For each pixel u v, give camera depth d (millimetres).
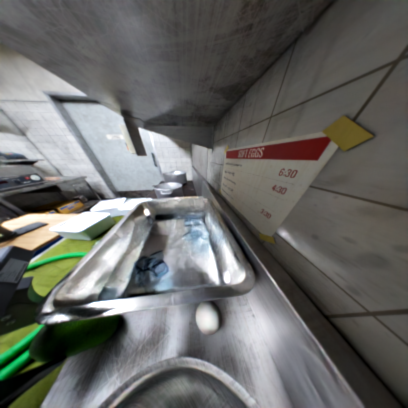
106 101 210
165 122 347
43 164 1544
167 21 86
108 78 148
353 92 73
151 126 381
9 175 916
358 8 68
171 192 789
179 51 111
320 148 93
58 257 282
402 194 60
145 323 177
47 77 1119
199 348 153
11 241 347
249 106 184
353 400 68
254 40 102
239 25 90
